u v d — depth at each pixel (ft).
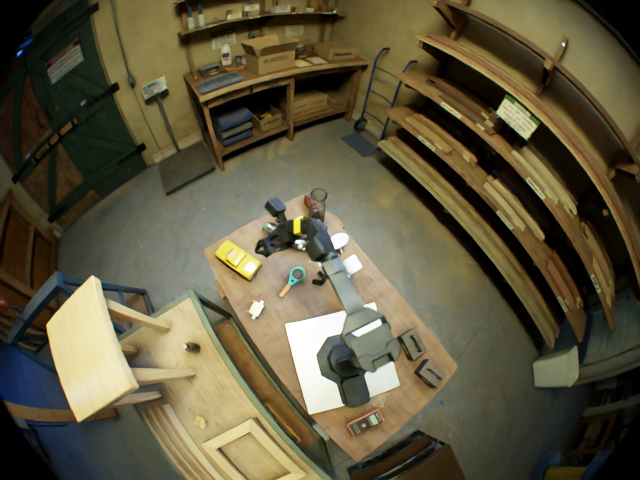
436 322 5.302
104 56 2.680
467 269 6.163
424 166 5.975
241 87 4.895
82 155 4.279
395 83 6.557
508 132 4.089
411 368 2.600
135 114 5.028
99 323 1.011
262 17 4.940
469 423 3.837
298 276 3.108
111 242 5.288
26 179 2.412
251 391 2.169
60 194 4.197
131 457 2.219
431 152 6.274
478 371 4.620
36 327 2.250
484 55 3.594
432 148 5.057
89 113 3.566
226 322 4.186
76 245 4.940
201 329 2.443
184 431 1.696
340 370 2.278
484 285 5.945
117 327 2.621
